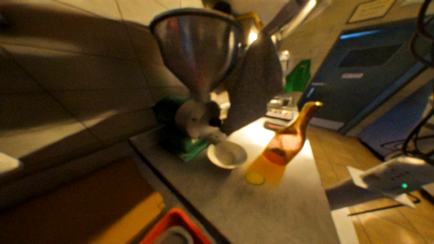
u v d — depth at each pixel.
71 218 0.184
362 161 1.215
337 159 1.243
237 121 0.273
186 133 0.248
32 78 0.178
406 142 0.258
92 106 0.249
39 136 0.206
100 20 0.211
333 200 0.534
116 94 0.277
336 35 1.343
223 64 0.163
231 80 0.267
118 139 0.323
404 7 1.032
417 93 1.123
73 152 0.254
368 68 1.446
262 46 0.200
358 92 1.592
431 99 0.240
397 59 1.277
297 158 0.357
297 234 0.179
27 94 0.180
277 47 1.672
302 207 0.218
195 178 0.281
